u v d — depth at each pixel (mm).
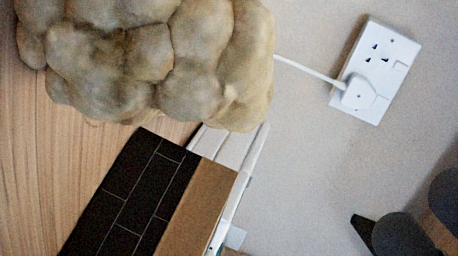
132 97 91
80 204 199
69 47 86
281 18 573
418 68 567
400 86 587
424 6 521
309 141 665
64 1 82
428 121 605
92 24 82
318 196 717
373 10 540
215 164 251
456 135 606
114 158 231
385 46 518
